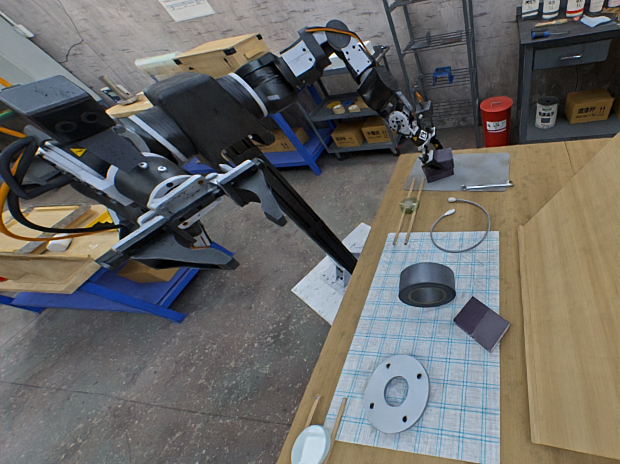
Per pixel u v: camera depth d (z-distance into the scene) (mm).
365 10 1954
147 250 233
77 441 1285
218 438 1191
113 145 243
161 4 2058
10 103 188
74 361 1589
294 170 2629
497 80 2258
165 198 251
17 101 190
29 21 2262
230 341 1502
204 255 247
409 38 2071
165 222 240
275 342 1451
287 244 1947
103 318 1774
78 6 2130
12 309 1984
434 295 568
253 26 2116
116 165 243
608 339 336
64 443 1289
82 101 212
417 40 2077
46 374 1562
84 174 247
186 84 468
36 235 1430
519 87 2210
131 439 1250
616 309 338
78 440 1287
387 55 2188
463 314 530
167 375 1431
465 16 1576
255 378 1340
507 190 783
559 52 1524
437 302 559
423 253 680
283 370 1343
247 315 1598
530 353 468
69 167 242
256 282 1757
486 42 2040
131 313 1762
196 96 482
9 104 188
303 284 1090
